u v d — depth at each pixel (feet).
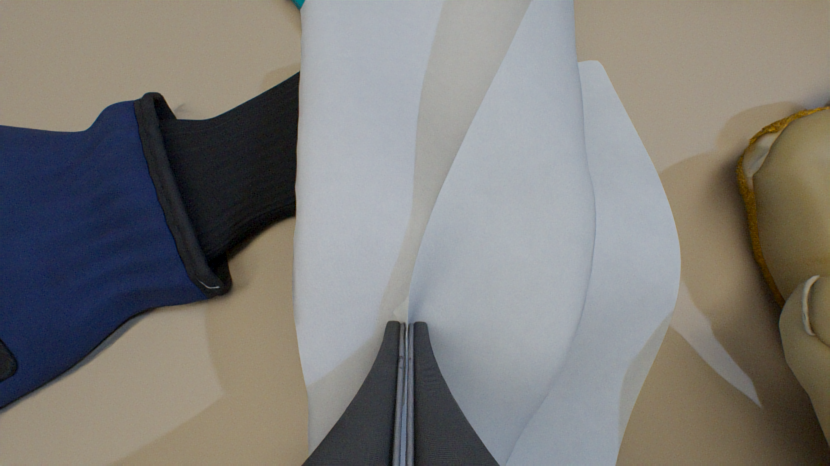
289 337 0.574
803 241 0.471
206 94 0.670
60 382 0.578
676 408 0.527
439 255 0.338
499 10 0.534
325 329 0.342
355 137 0.371
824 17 0.640
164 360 0.577
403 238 0.349
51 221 0.528
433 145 0.415
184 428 0.555
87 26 0.713
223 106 0.663
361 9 0.526
